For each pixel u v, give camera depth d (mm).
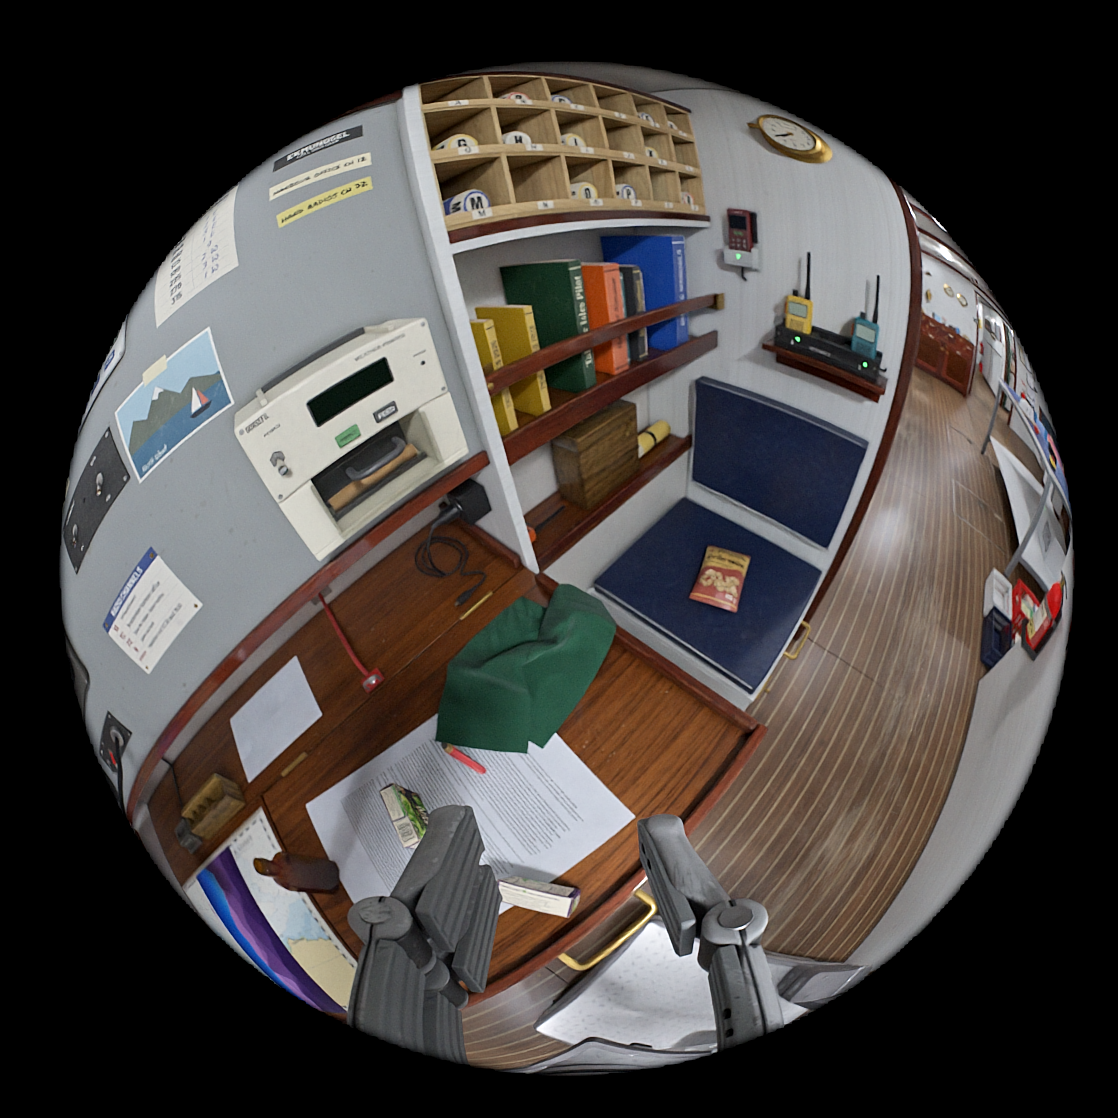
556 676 569
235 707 582
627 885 347
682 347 781
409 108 133
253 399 279
